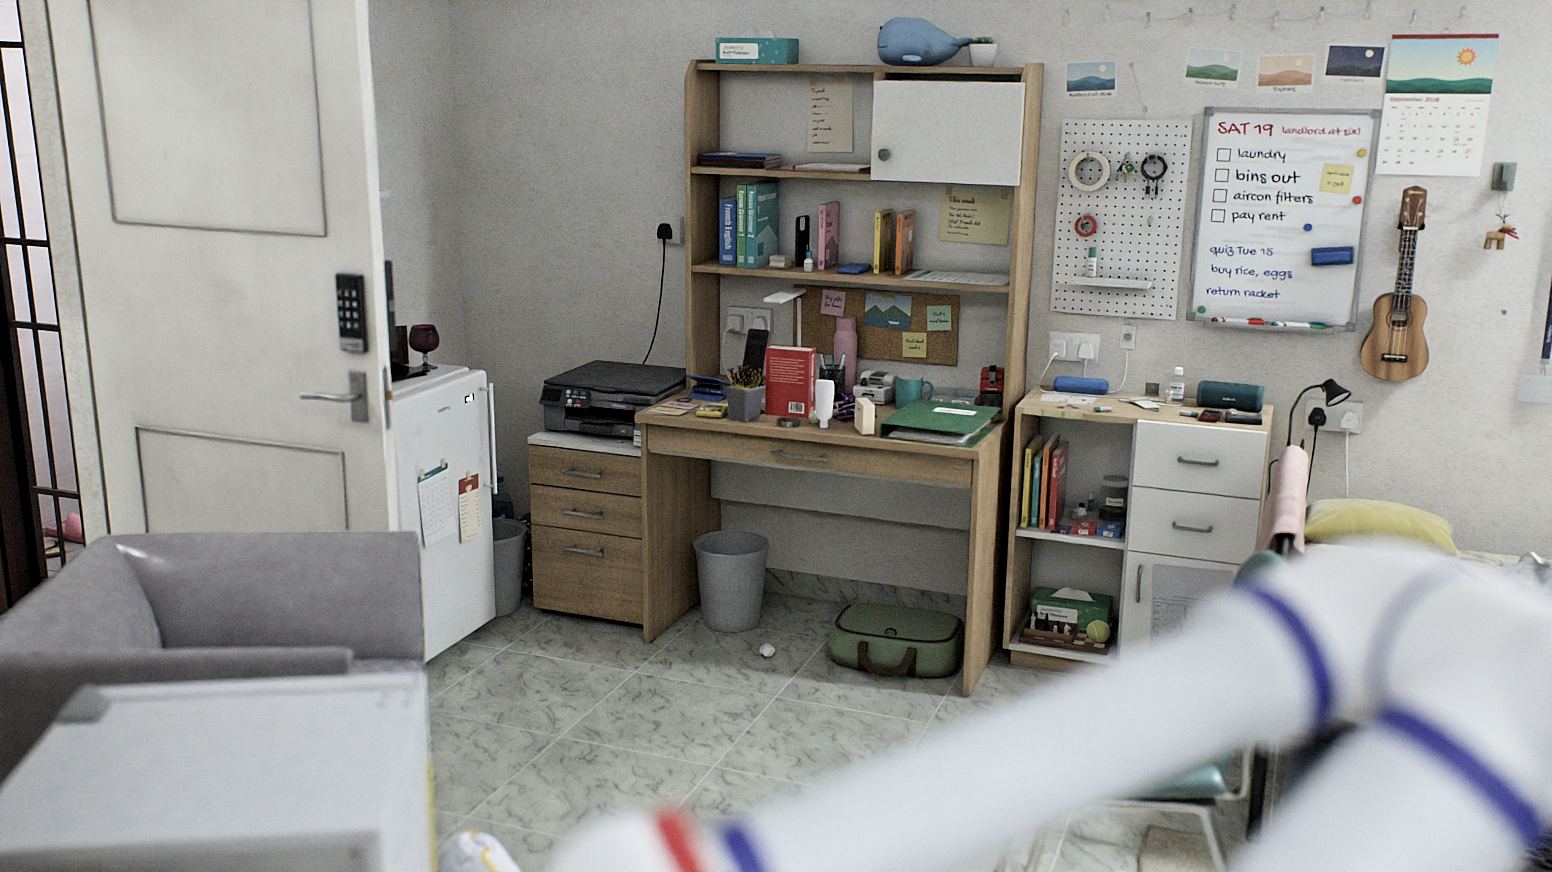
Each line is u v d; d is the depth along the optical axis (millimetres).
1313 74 3920
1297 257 4035
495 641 4450
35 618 2735
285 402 3371
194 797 1805
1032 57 4172
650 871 877
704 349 4612
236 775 1859
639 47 4599
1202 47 4003
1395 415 4050
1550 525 3976
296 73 3147
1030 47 4168
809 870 886
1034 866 2790
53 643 2708
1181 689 971
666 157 4654
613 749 3769
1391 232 3944
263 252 3292
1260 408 4051
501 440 5137
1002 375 4258
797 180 4496
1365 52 3864
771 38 4257
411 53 4642
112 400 3558
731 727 3898
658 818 940
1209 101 4030
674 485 4489
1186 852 3304
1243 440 3881
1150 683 972
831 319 4561
